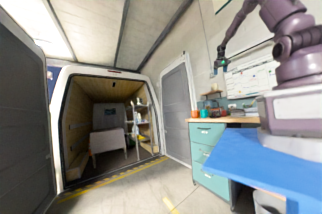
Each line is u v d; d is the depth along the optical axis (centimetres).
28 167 67.1
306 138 18.0
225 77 107.8
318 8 52.4
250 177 15.0
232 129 51.1
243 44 90.0
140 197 94.3
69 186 114.6
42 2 113.7
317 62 18.1
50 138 100.7
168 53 203.1
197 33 136.0
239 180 15.6
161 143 207.9
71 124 166.7
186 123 141.4
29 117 72.8
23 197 60.6
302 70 19.7
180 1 136.5
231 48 100.0
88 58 250.1
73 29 160.0
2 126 51.9
